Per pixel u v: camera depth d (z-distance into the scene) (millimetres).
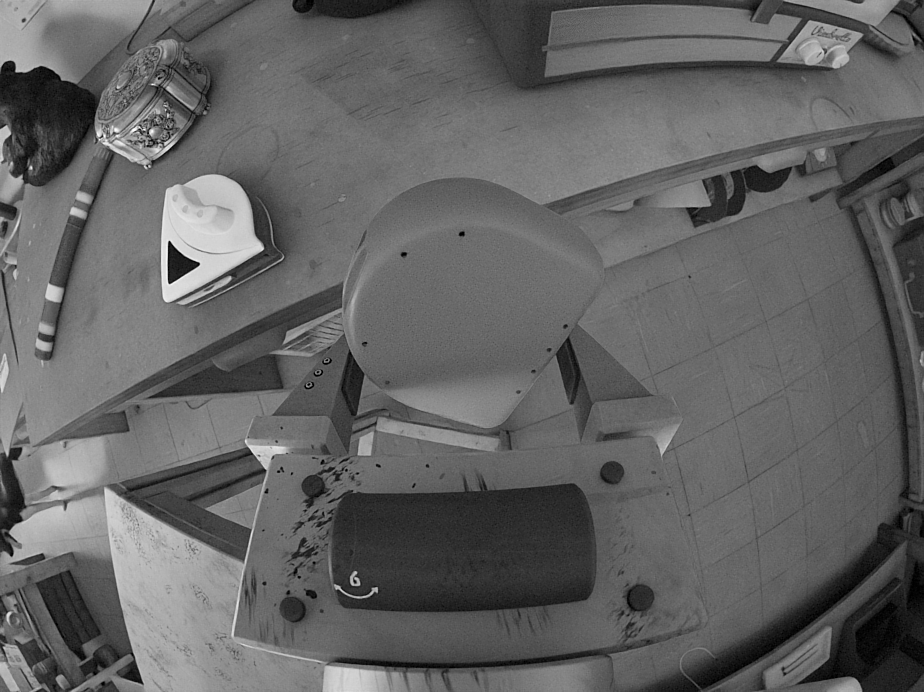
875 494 891
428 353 129
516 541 71
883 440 906
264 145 280
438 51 270
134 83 222
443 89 266
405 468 99
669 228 880
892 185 865
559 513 75
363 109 272
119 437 1240
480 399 142
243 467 427
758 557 954
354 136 271
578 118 253
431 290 117
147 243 288
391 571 69
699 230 871
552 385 1081
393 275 113
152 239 288
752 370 1013
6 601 1406
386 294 116
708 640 945
